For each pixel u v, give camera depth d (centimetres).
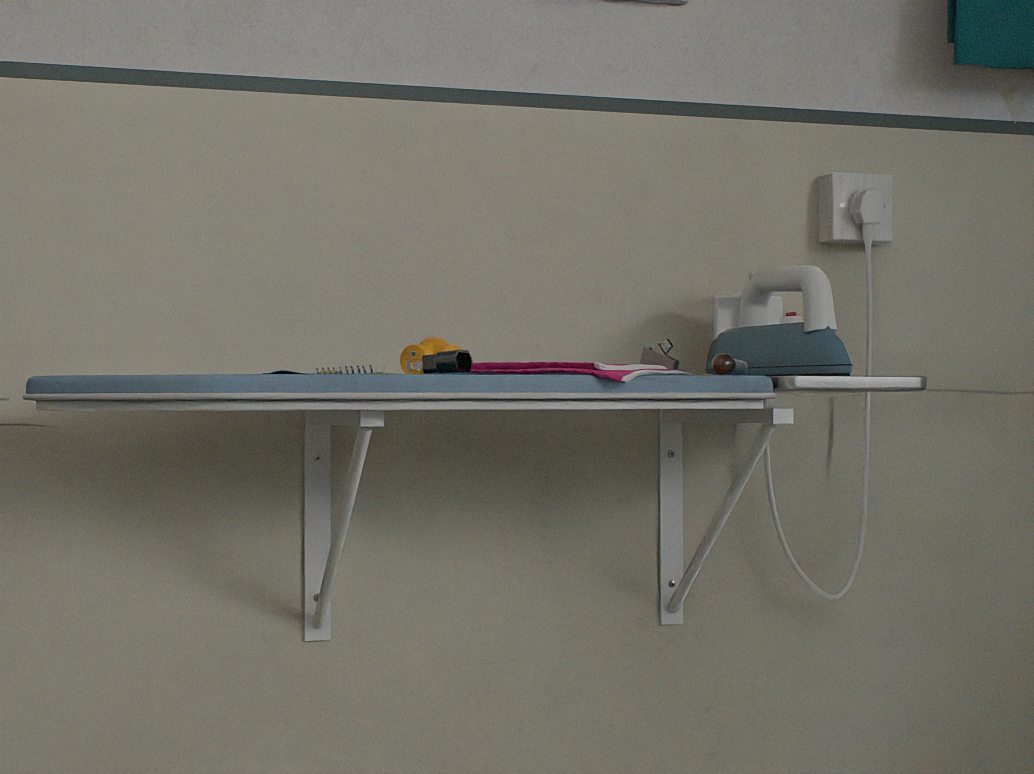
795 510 199.5
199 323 177.8
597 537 191.6
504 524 188.1
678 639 194.6
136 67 176.1
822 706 200.3
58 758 172.7
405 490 184.6
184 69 177.6
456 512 186.4
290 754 180.2
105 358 174.7
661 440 193.6
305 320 181.3
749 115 198.3
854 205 197.6
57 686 172.8
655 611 193.7
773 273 180.6
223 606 178.2
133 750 175.1
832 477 201.1
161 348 176.5
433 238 185.9
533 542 189.2
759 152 198.6
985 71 208.5
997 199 208.8
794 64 200.2
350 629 182.4
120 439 175.0
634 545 193.0
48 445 172.8
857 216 197.4
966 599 206.7
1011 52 200.1
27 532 172.0
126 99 175.7
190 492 177.2
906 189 204.8
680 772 194.4
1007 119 209.4
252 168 179.7
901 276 204.4
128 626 175.1
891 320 203.9
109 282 174.9
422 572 185.1
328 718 181.6
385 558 183.8
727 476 196.8
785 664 198.8
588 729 190.9
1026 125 210.3
